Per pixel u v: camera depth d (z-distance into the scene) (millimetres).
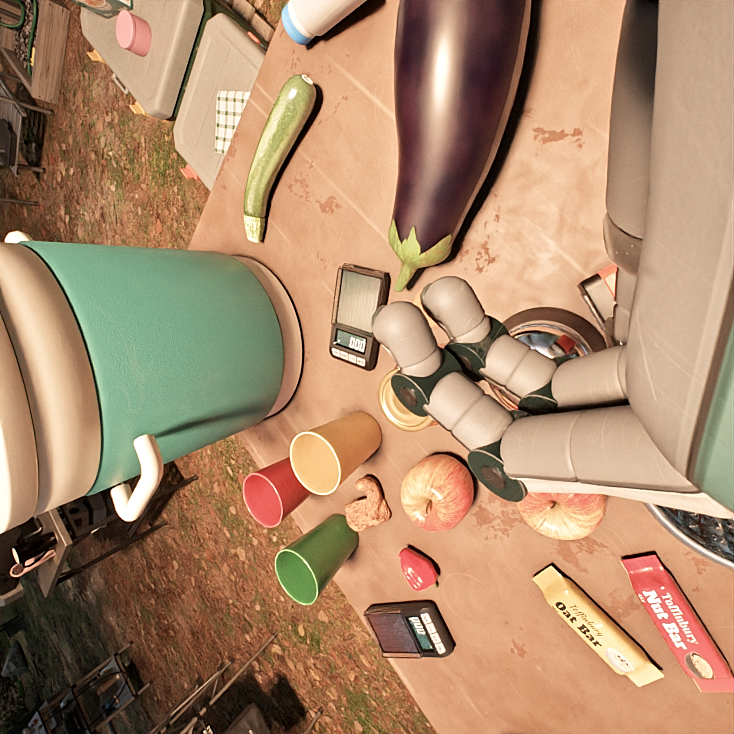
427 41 267
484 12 254
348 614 1865
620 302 83
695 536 276
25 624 6190
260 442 620
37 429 282
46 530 1920
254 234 515
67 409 296
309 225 485
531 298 357
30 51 2422
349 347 463
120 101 2134
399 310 93
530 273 354
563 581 376
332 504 554
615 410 65
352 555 550
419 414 103
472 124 284
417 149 302
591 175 315
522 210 348
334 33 418
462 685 484
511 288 365
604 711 390
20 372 274
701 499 52
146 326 348
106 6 1207
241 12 1417
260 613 2301
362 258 451
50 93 2468
